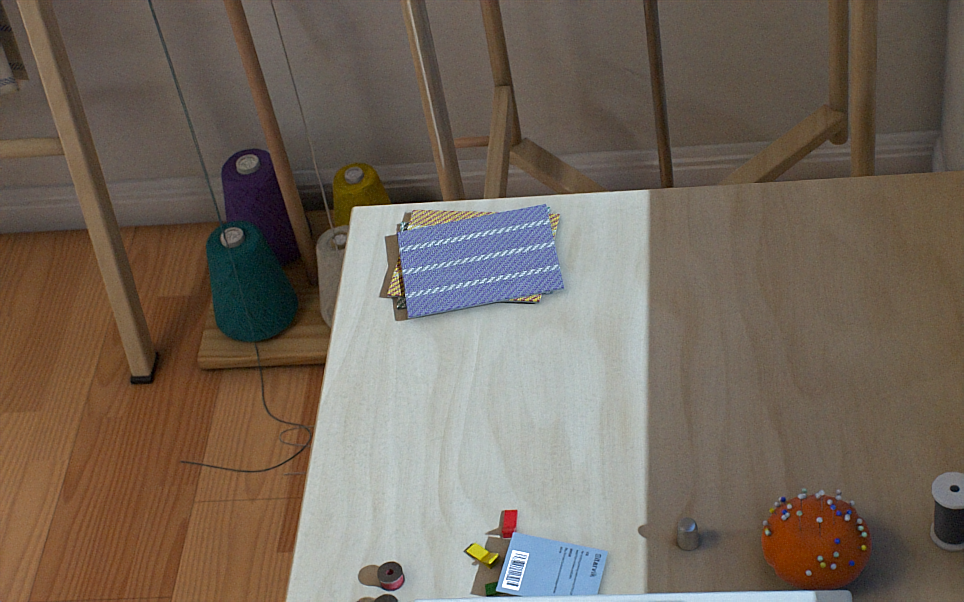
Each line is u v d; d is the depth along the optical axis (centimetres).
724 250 163.9
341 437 155.3
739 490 145.6
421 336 162.0
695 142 272.3
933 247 160.5
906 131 268.1
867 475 144.8
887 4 252.2
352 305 165.9
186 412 262.6
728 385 153.1
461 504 148.6
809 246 162.7
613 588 140.9
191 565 243.7
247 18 261.5
